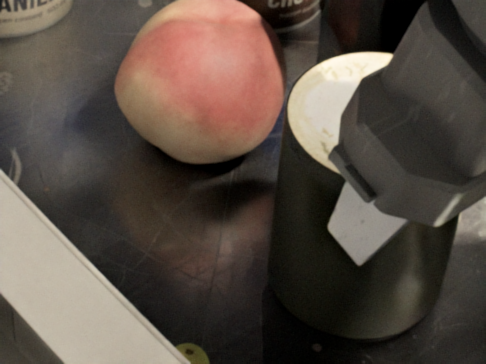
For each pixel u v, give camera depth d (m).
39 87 0.698
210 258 0.623
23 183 0.645
